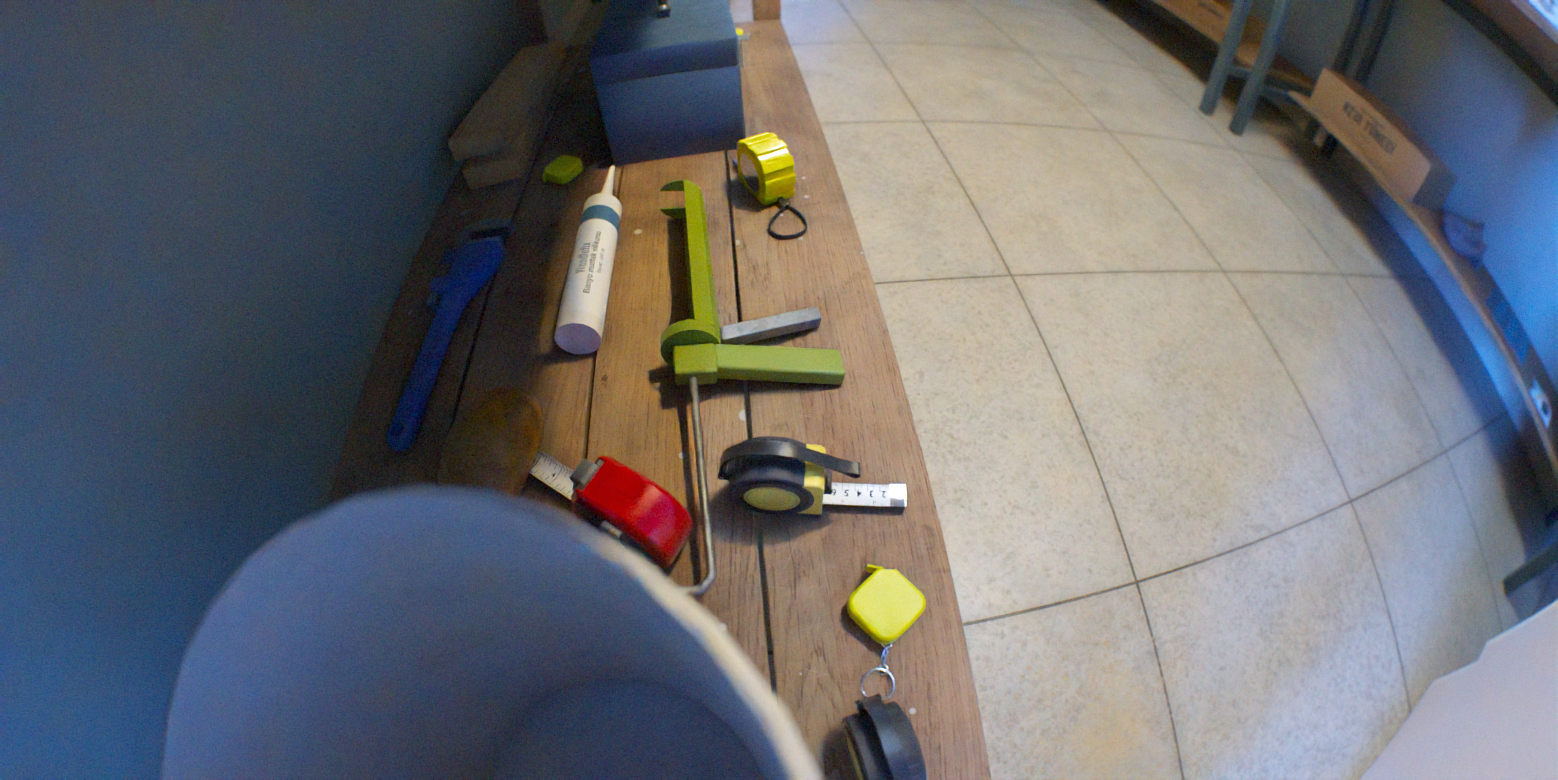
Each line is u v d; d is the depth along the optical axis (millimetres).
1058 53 1369
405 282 639
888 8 1551
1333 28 941
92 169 181
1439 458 540
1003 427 653
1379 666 390
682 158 748
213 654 137
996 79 1220
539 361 548
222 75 309
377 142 609
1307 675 419
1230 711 422
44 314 152
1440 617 388
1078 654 492
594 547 156
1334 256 855
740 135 735
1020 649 503
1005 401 674
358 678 212
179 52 244
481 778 309
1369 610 439
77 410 187
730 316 569
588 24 1594
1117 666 478
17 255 119
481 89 932
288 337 455
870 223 878
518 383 533
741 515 447
